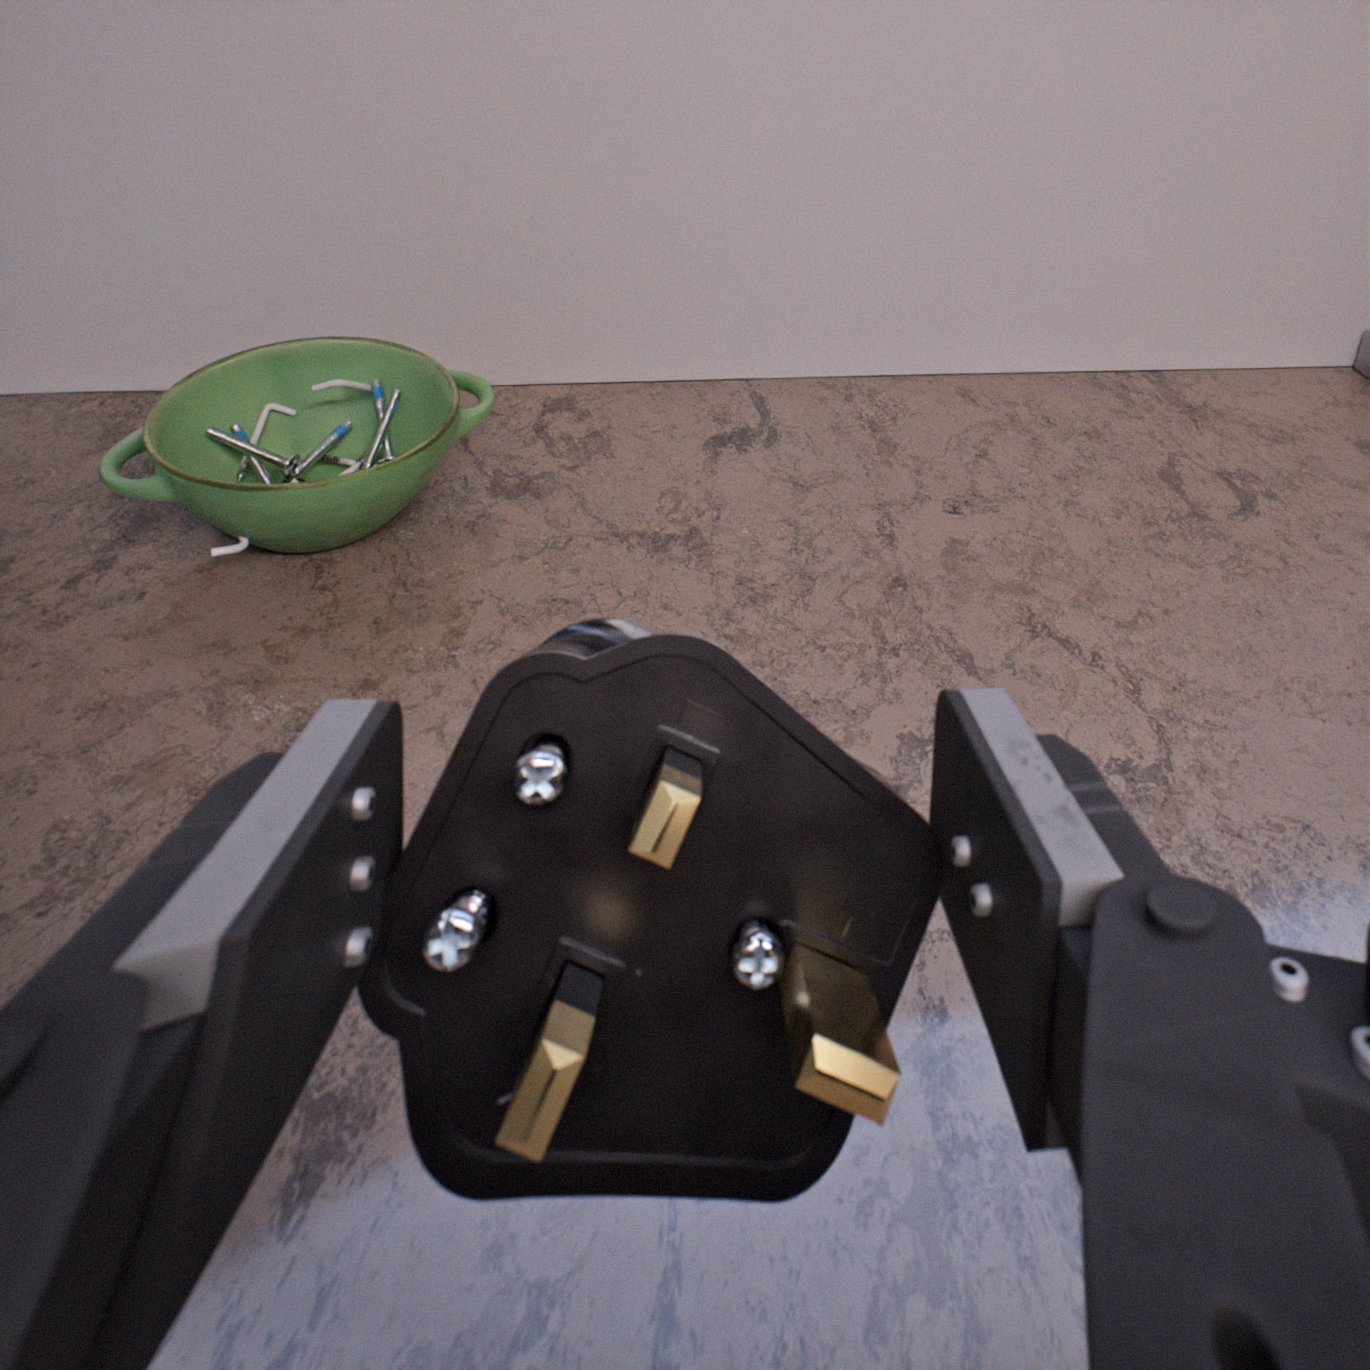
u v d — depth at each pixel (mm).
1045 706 503
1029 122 736
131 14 567
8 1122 62
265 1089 80
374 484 504
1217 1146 52
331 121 617
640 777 108
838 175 713
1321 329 881
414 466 521
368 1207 306
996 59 711
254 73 595
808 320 751
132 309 627
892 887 110
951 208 746
